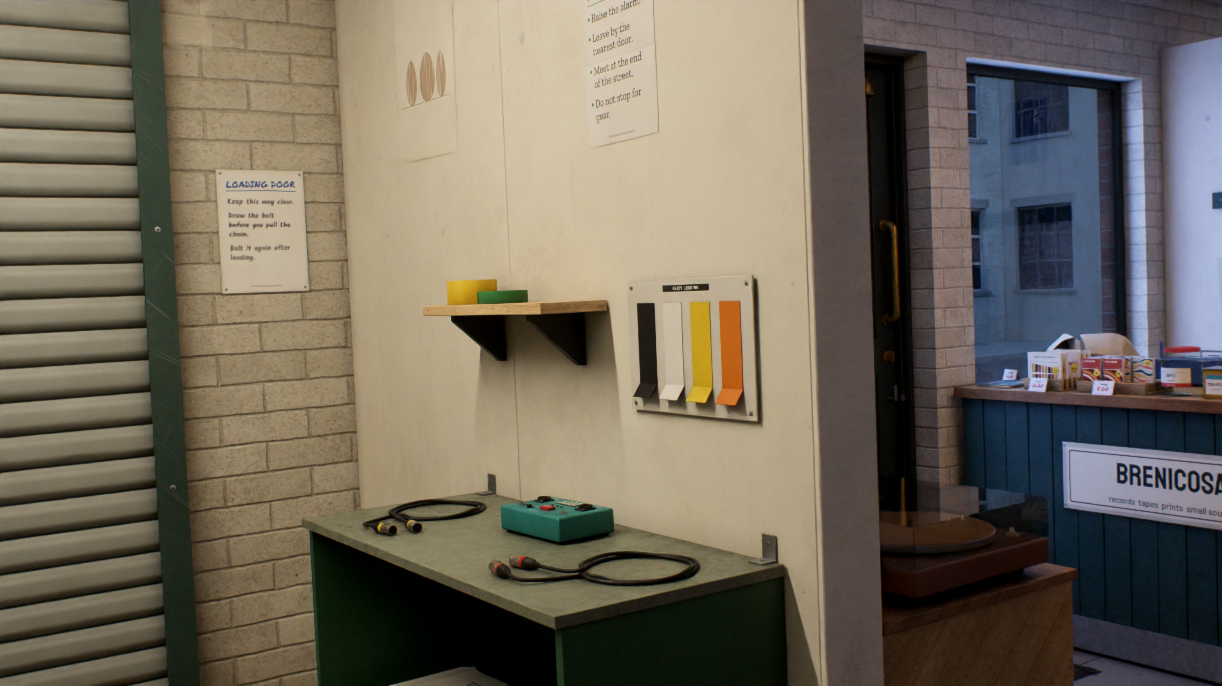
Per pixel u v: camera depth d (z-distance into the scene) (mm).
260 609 2924
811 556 1686
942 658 1827
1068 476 4010
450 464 2623
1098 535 3938
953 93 4400
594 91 2066
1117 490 3861
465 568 1789
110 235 2655
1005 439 4228
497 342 2364
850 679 1702
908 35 4254
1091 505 3944
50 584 2587
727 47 1769
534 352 2292
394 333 2829
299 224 2963
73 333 2615
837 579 1684
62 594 2606
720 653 1665
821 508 1665
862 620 1715
